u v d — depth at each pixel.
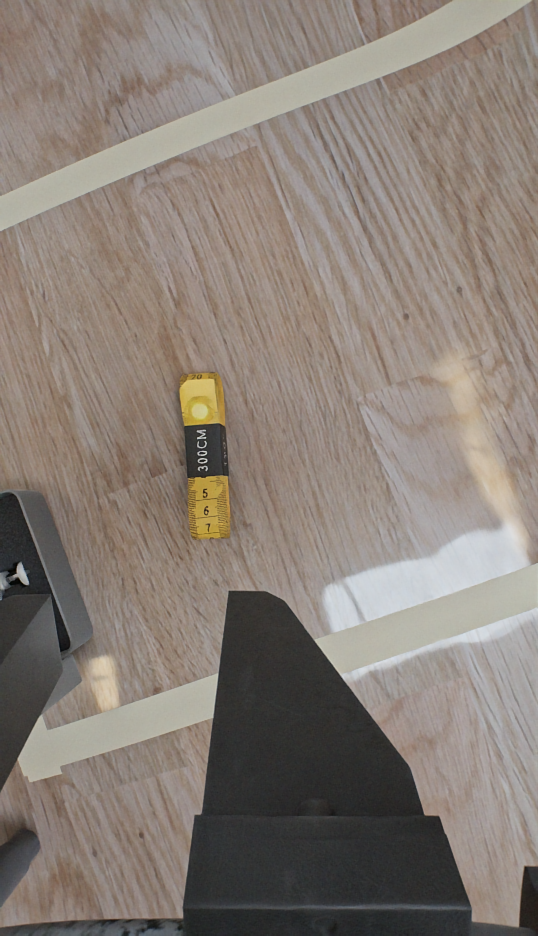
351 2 0.325
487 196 0.312
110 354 0.335
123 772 0.325
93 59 0.343
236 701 0.104
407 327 0.315
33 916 0.329
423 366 0.313
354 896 0.062
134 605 0.328
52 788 0.330
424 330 0.313
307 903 0.062
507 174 0.311
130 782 0.325
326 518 0.316
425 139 0.317
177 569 0.326
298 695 0.106
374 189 0.319
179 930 0.070
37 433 0.339
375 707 0.310
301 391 0.320
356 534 0.314
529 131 0.310
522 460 0.305
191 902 0.062
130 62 0.340
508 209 0.310
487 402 0.308
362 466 0.315
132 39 0.341
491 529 0.306
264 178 0.327
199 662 0.322
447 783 0.304
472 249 0.312
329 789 0.085
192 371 0.329
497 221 0.311
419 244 0.315
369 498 0.314
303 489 0.318
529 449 0.305
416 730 0.307
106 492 0.332
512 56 0.313
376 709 0.310
